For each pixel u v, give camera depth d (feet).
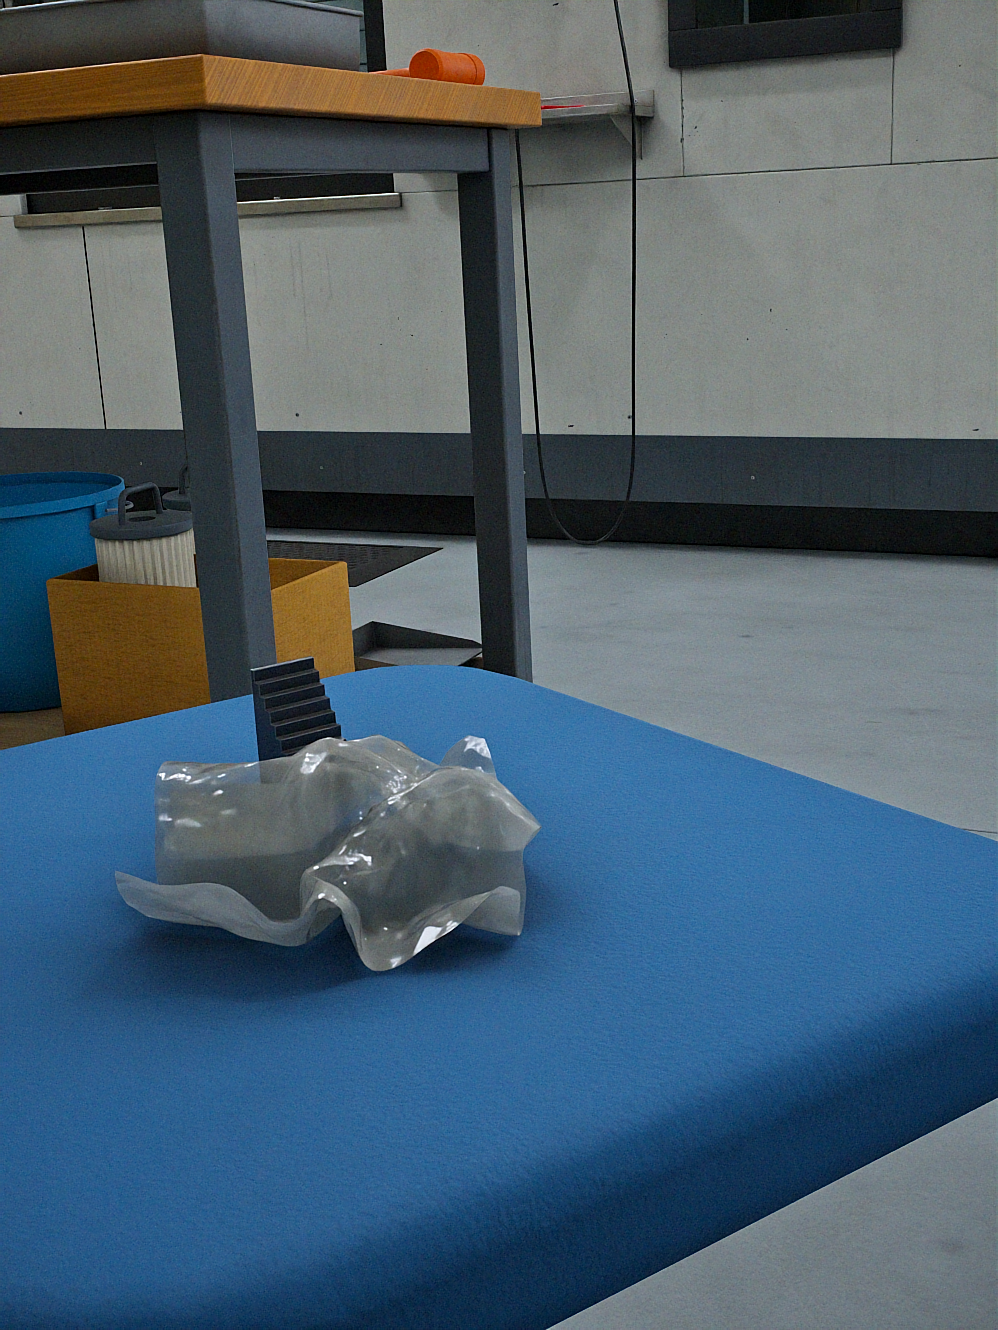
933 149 10.600
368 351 12.756
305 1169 1.290
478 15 11.663
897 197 10.773
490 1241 1.249
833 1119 1.451
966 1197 4.187
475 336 6.490
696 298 11.530
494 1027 1.500
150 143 4.666
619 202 11.584
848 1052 1.466
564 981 1.583
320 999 1.571
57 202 13.778
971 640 9.381
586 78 11.450
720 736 7.912
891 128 10.681
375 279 12.565
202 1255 1.188
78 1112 1.390
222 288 4.721
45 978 1.645
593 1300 1.337
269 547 12.909
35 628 6.441
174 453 13.790
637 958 1.624
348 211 12.510
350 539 13.306
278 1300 1.160
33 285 13.967
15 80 4.669
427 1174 1.275
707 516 12.270
